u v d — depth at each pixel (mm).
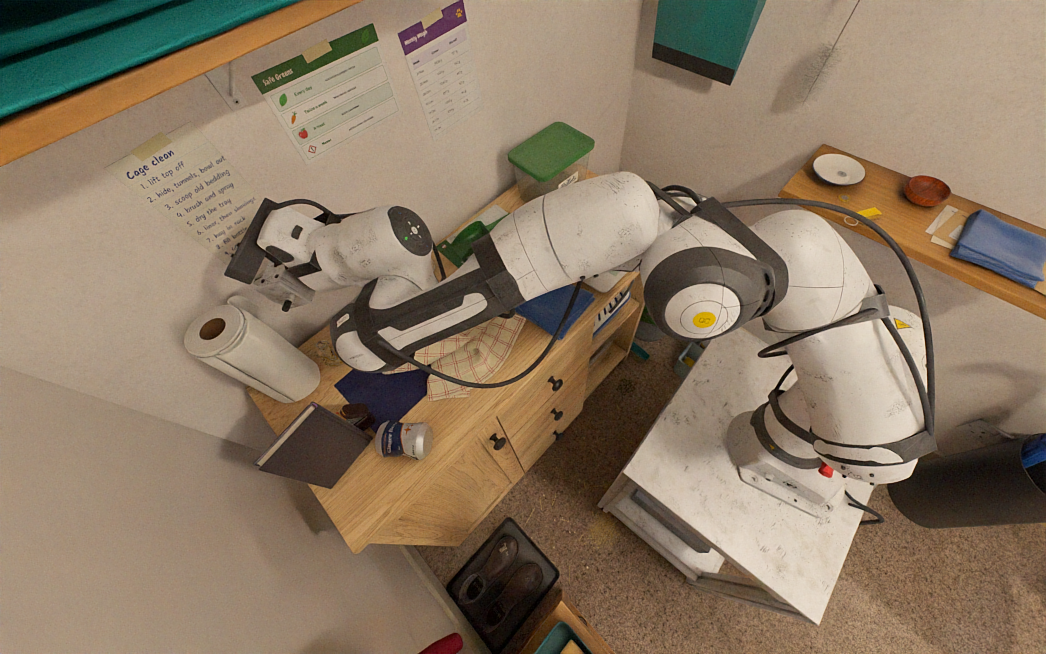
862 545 1315
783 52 932
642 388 1649
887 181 912
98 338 614
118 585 451
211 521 662
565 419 1403
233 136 589
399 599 1029
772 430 678
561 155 943
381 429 708
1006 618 1194
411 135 804
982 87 748
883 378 442
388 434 698
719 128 1162
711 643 1216
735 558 718
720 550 736
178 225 602
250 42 328
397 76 714
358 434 716
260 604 610
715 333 392
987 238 789
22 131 269
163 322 669
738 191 1251
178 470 692
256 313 747
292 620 642
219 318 656
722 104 1110
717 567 1200
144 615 450
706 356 924
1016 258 761
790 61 934
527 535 1382
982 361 1067
